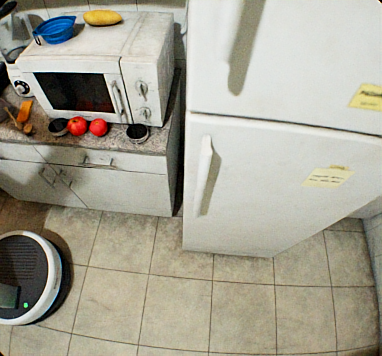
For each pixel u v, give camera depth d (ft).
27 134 2.504
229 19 0.655
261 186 1.964
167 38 2.306
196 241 3.854
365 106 1.100
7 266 3.558
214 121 1.334
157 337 3.898
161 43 2.107
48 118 2.725
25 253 3.703
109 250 4.656
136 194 3.805
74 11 2.492
